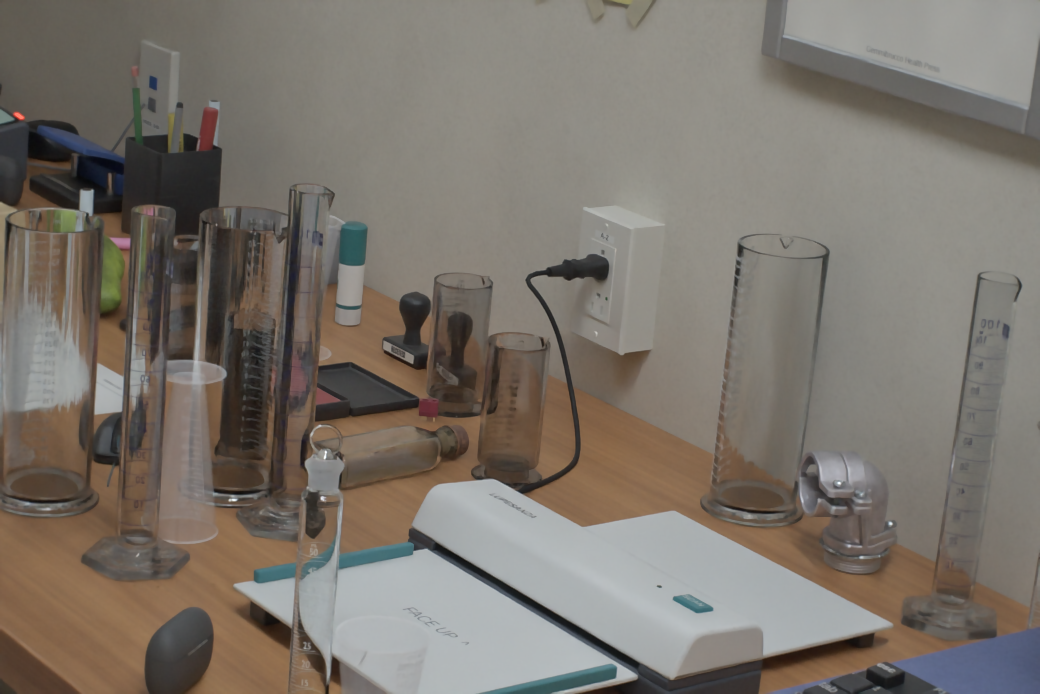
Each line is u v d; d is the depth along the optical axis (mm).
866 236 2124
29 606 1861
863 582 2041
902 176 2085
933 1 2018
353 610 1843
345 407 2296
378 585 1889
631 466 2246
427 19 2566
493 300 2530
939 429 2083
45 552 1956
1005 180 2000
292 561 1981
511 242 2498
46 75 3197
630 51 2331
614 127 2359
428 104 2580
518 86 2463
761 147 2210
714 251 2271
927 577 2063
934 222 2063
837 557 2056
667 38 2290
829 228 2156
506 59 2473
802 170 2174
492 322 2535
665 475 2232
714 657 1778
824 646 1916
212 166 2764
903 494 2122
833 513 2011
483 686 1742
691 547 2029
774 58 2161
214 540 2007
